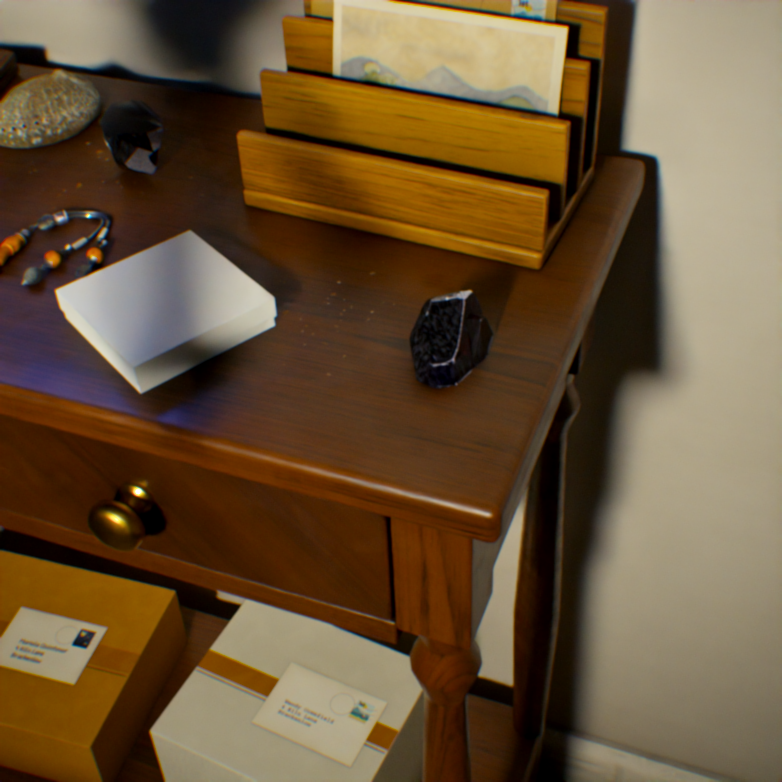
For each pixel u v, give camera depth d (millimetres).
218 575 713
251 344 642
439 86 706
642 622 1122
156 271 663
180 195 760
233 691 1053
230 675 1066
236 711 1037
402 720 1023
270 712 1034
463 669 698
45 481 714
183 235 689
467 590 629
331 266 693
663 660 1146
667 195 822
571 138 697
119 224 737
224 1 855
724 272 845
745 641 1085
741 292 850
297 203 727
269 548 671
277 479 584
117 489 690
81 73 948
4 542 1477
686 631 1107
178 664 1246
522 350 628
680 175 809
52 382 624
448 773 773
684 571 1056
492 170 694
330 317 657
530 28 667
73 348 645
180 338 617
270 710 1035
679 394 930
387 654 1076
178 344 613
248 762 999
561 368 622
